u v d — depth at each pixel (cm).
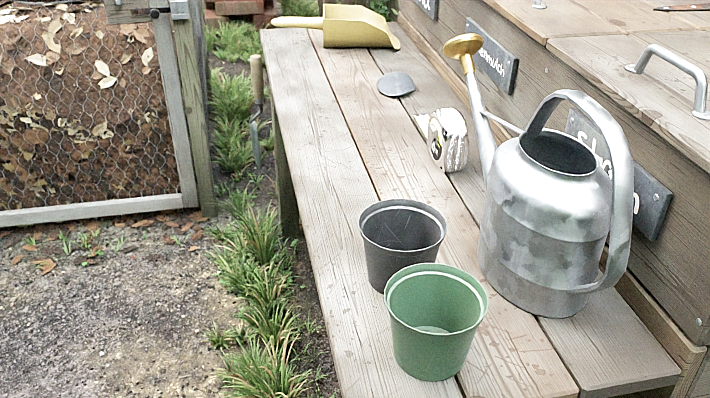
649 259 65.6
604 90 68.4
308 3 349.0
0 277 161.1
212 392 131.5
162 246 173.1
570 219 60.0
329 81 122.5
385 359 62.4
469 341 58.1
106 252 170.6
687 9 90.7
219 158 201.4
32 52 160.9
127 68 166.4
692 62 73.2
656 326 65.4
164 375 135.2
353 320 66.9
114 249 170.5
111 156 170.8
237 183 201.0
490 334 65.4
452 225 81.8
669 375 61.3
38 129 163.3
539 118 66.3
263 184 200.7
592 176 61.6
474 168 94.1
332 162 95.1
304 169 93.3
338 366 61.8
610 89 67.2
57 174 170.5
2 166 167.9
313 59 131.1
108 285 159.0
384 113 109.7
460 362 59.7
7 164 165.6
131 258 168.4
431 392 59.0
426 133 101.7
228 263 160.9
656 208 62.2
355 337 64.9
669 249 62.2
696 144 55.9
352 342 64.3
